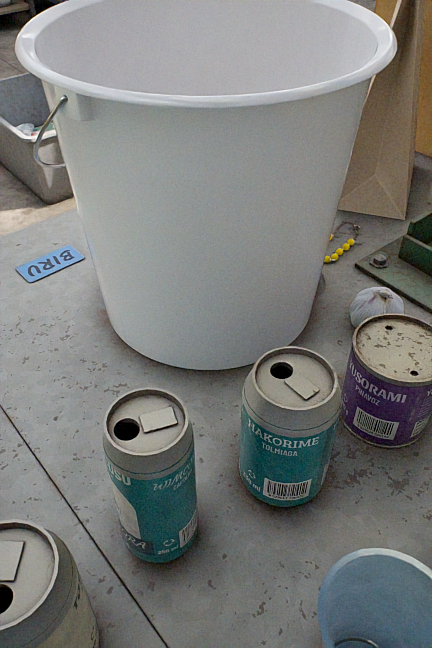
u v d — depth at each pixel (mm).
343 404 481
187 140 362
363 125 671
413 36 599
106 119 369
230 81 577
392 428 452
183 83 578
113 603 382
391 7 778
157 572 397
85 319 586
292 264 467
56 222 716
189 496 358
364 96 414
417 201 751
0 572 283
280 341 537
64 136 418
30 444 474
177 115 351
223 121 353
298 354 394
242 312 481
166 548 378
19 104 2498
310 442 369
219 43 557
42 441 477
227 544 412
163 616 376
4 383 523
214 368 530
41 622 273
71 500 437
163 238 424
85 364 540
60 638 288
